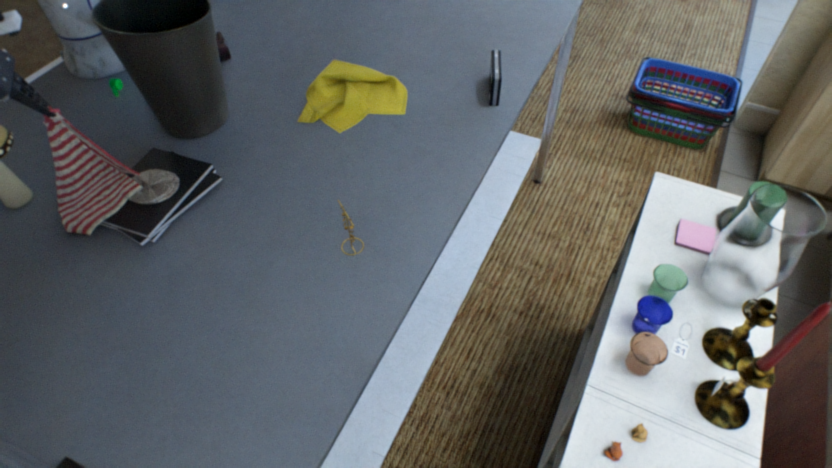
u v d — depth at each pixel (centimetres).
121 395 92.0
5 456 69.9
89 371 94.9
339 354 96.0
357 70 151.6
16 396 92.3
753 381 85.2
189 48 115.9
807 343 144.2
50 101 146.1
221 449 85.8
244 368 94.6
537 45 158.3
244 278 107.0
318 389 91.9
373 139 133.0
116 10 123.3
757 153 254.3
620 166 250.8
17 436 87.9
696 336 105.2
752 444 91.9
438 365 189.0
